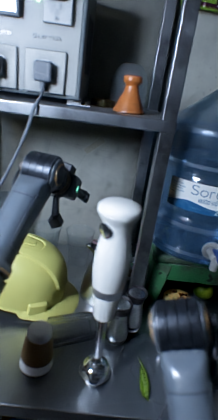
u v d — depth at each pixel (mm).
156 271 814
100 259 511
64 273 779
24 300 723
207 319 383
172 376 358
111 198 502
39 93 670
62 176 577
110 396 594
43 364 594
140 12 847
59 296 788
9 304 722
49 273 742
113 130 966
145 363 675
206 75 903
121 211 469
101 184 1032
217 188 695
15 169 1018
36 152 568
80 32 623
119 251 500
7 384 590
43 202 551
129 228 492
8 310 727
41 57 633
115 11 847
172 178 750
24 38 629
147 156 956
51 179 551
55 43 631
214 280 825
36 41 630
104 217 478
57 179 560
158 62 858
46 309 759
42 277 731
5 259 468
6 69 642
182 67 593
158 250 826
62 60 635
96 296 542
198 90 919
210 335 381
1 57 618
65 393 588
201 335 369
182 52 583
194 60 889
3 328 717
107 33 867
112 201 489
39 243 775
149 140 938
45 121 959
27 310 735
